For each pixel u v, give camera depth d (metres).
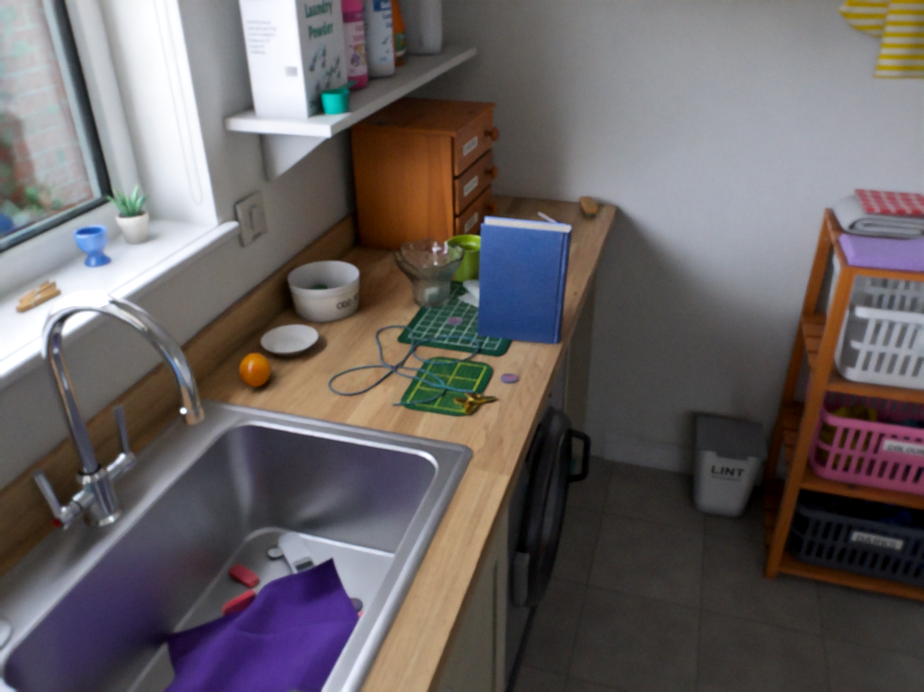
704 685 1.849
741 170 2.039
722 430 2.312
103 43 1.268
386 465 1.227
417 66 1.799
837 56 1.848
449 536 1.037
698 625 2.003
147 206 1.424
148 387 1.243
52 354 0.935
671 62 1.963
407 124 1.764
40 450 1.069
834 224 1.894
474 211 1.930
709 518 2.353
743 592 2.098
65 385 0.962
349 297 1.579
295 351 1.433
